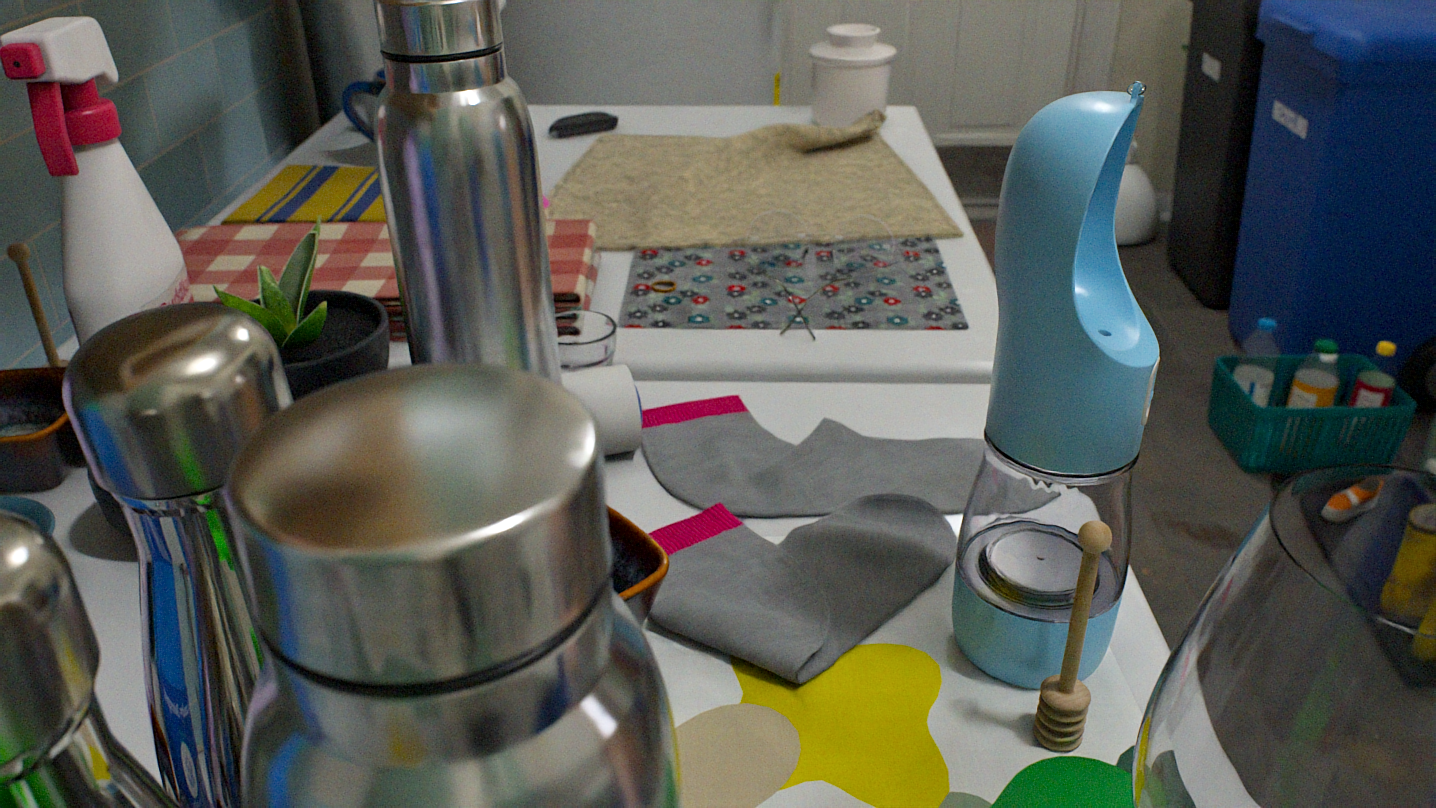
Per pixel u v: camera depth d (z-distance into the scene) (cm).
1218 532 225.6
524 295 51.8
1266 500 235.6
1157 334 304.1
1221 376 251.9
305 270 67.9
